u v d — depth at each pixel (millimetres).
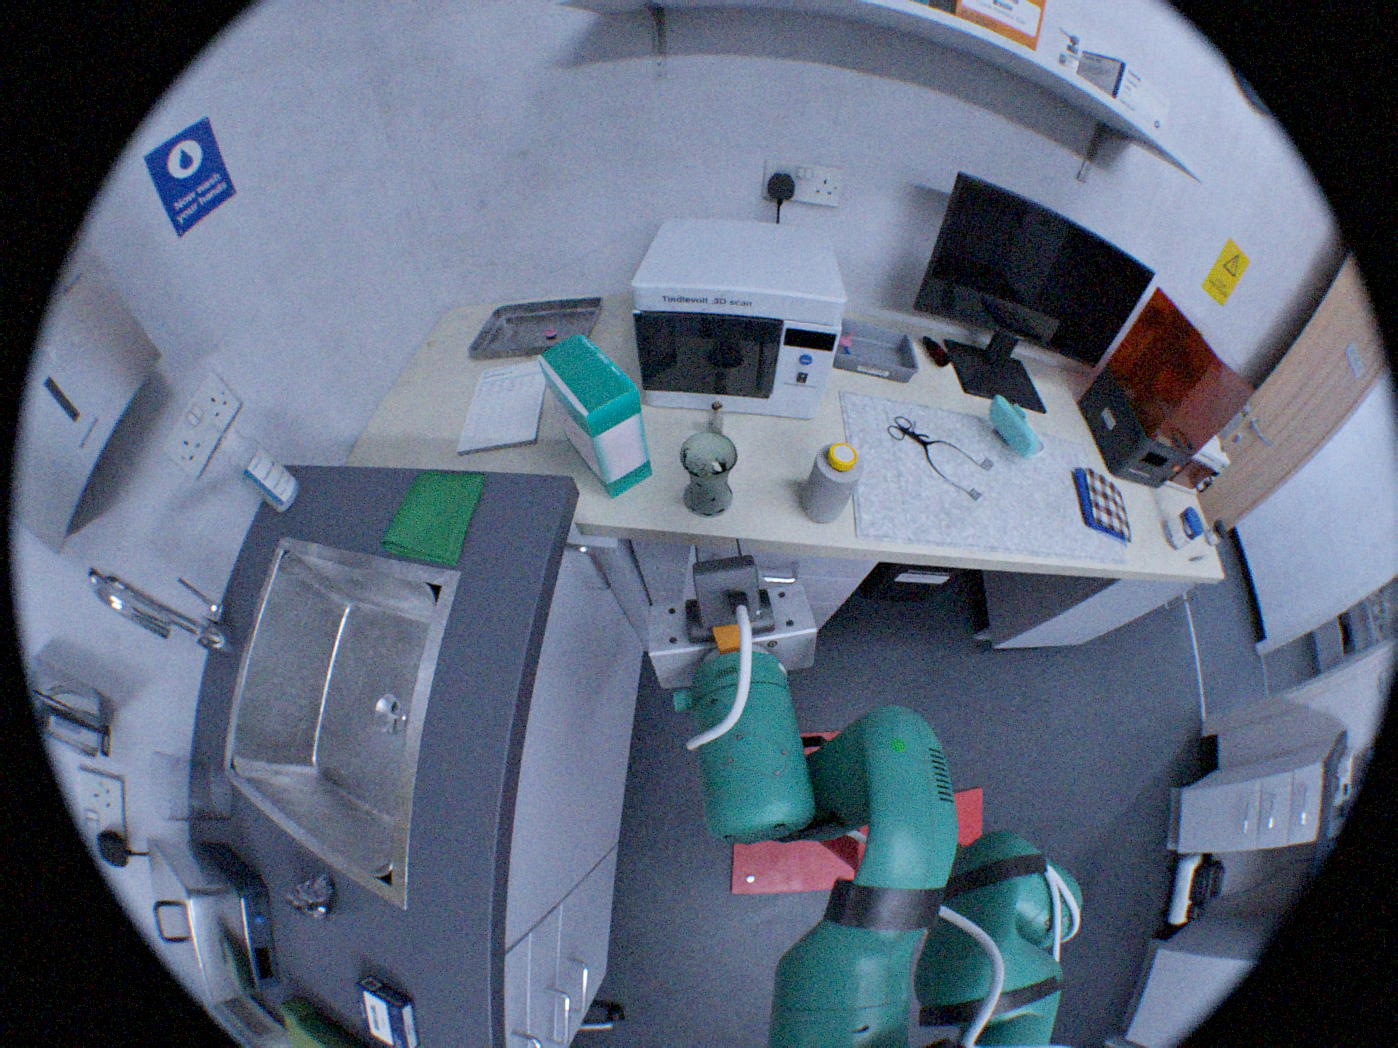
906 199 591
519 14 278
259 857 193
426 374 757
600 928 668
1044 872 205
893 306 822
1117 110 171
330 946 163
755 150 558
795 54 375
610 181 627
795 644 339
